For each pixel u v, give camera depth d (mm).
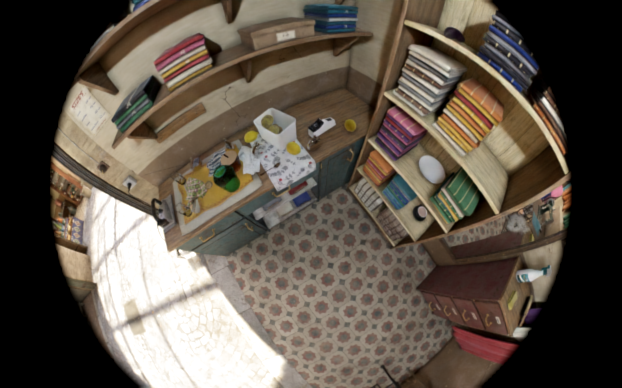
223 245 1159
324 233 1580
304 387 863
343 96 1211
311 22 490
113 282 1175
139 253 1457
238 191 862
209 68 470
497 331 314
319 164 1065
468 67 392
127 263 1367
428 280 1217
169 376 672
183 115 712
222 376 865
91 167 408
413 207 1136
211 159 952
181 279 1363
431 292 1024
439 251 1224
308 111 1134
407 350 972
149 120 586
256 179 896
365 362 974
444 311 826
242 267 1451
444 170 861
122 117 333
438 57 368
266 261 1478
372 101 1139
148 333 949
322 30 591
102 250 1391
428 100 502
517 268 386
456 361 574
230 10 376
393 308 1211
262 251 1521
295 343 1116
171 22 298
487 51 177
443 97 495
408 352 957
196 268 1431
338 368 967
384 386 785
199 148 974
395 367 893
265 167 935
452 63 358
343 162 1209
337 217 1643
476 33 240
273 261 1477
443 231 762
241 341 1107
